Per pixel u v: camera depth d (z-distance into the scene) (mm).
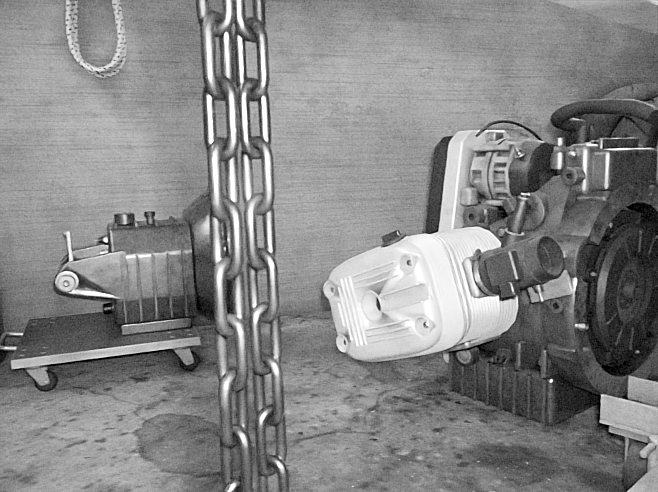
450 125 1806
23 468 882
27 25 1389
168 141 1528
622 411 739
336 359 1319
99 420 1039
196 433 978
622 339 931
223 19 245
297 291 1700
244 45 268
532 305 935
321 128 1666
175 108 1524
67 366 1322
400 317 841
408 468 851
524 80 1877
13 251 1437
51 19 1405
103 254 1206
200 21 249
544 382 950
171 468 869
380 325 873
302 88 1633
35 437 981
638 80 2034
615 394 941
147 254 1239
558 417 963
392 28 1702
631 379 811
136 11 1465
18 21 1382
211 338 1501
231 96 248
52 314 1484
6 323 1451
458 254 851
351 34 1662
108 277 1214
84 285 1200
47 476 857
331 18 1637
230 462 278
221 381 265
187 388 1174
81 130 1455
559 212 894
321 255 1712
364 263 888
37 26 1396
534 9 1857
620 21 316
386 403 1076
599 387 908
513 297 934
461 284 832
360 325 907
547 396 956
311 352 1371
